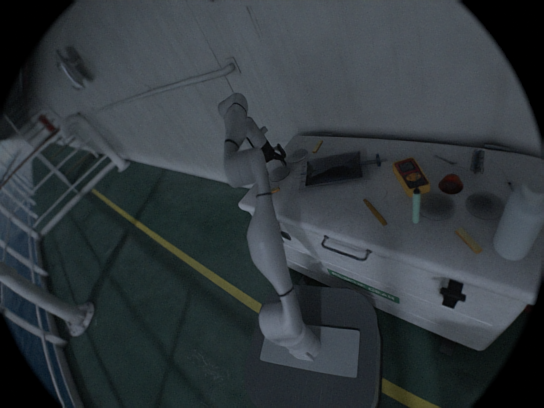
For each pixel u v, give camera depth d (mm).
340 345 808
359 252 767
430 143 838
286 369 833
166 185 2855
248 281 1513
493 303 544
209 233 1966
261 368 868
